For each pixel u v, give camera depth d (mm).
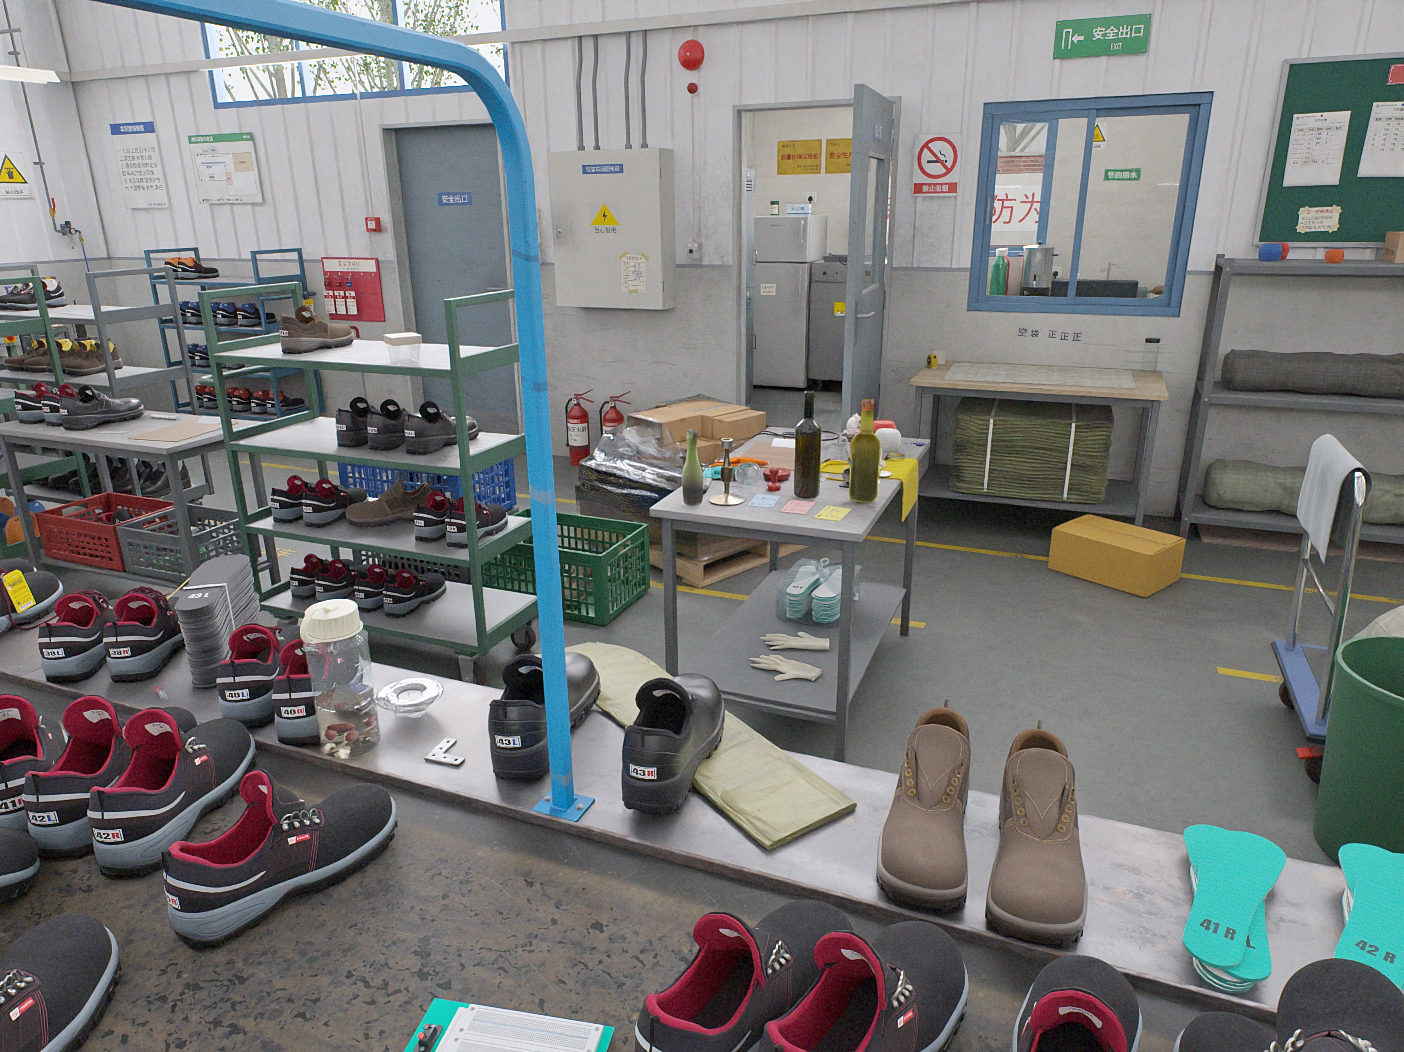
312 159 6133
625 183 5143
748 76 4918
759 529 2474
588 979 1014
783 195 8171
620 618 3679
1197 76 4156
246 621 1802
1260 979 972
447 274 6118
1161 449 4681
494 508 3177
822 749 2780
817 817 1257
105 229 7075
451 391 6395
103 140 6807
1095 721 2909
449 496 4073
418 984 1010
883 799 1312
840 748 2614
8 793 1208
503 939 1071
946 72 4552
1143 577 3781
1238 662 3266
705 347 5462
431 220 6039
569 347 5814
